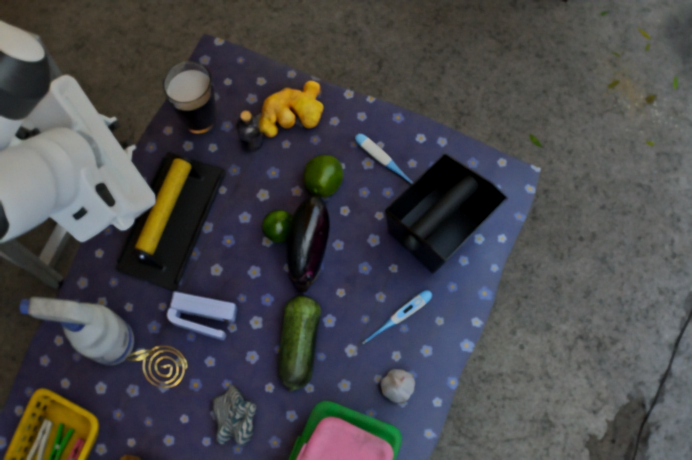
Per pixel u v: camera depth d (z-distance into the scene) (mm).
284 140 1224
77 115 821
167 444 1065
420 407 1100
